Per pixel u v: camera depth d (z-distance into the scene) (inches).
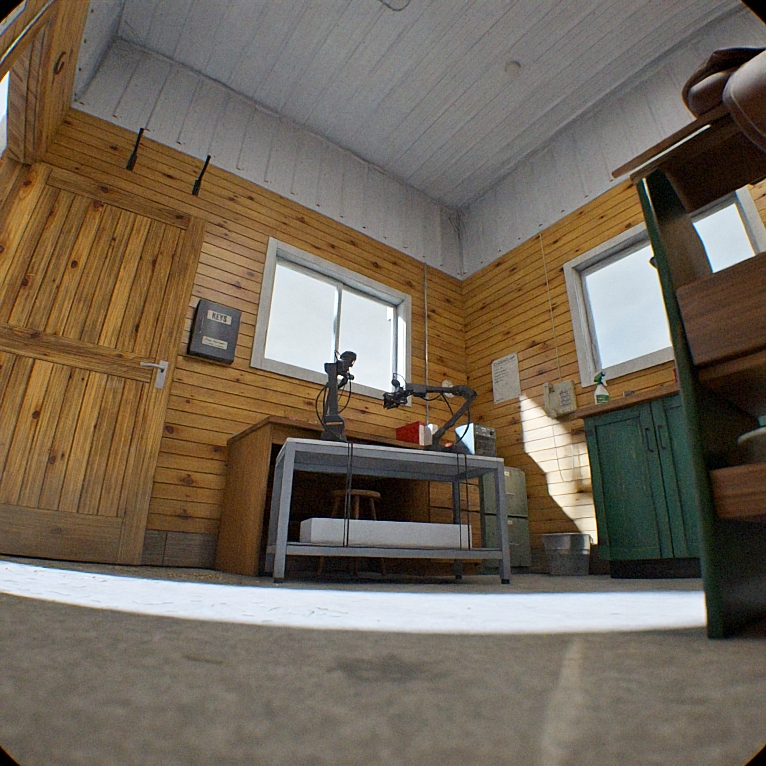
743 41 99.59
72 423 82.61
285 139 145.85
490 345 158.31
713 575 21.74
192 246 107.03
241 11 114.53
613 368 117.51
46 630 19.03
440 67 130.93
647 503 82.19
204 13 114.39
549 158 154.39
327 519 72.23
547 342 138.33
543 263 146.77
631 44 117.99
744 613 22.82
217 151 128.60
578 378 126.50
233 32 120.36
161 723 10.23
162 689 12.98
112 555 79.73
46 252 87.99
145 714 10.69
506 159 163.83
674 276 30.54
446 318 167.79
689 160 38.23
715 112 30.44
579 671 16.62
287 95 140.28
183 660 16.89
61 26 70.44
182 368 105.64
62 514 77.06
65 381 83.90
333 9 114.77
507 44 122.59
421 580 83.60
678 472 78.84
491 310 161.97
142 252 100.01
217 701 12.41
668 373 105.66
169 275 102.13
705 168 37.81
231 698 12.81
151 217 103.15
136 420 89.49
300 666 17.37
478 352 162.47
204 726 10.39
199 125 127.36
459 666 18.01
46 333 83.90
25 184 88.36
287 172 142.10
